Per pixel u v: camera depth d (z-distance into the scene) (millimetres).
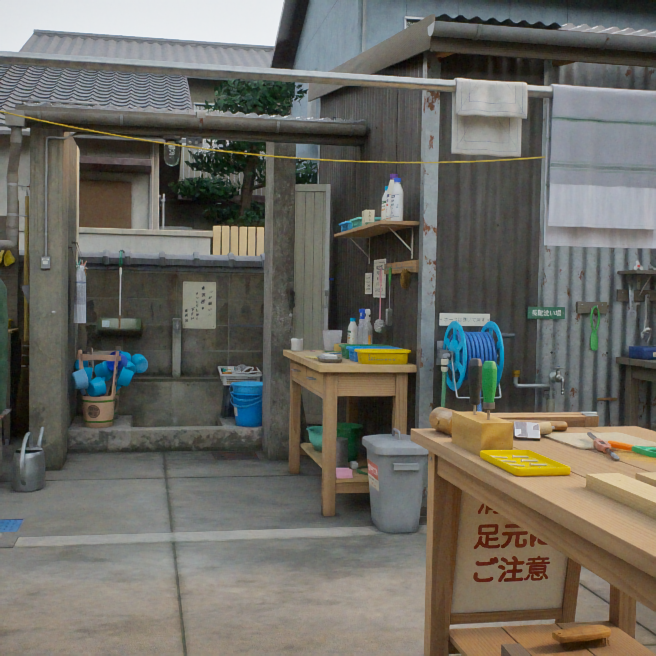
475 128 2403
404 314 4891
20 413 5828
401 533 4257
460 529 2420
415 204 4669
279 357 6042
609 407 4761
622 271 4665
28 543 3975
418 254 4652
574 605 2530
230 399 6616
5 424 6470
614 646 2224
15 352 6609
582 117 2415
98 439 6245
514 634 2291
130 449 6289
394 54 4786
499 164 4574
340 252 6459
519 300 4637
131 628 2997
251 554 3870
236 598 3310
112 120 5367
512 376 4590
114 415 6788
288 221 6012
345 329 6316
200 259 7115
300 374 5275
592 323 4645
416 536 4208
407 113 4853
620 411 4764
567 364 4698
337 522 4440
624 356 4764
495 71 4560
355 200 6056
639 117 2446
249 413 6505
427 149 4493
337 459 4848
